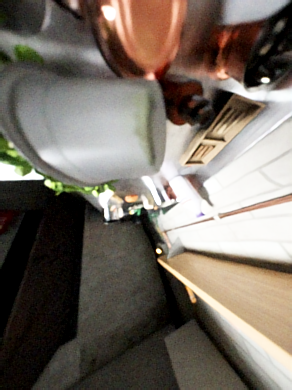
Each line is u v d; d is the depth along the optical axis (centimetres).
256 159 26.5
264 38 11.3
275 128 22.4
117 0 5.4
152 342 106.6
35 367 70.3
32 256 82.1
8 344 58.8
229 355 50.5
